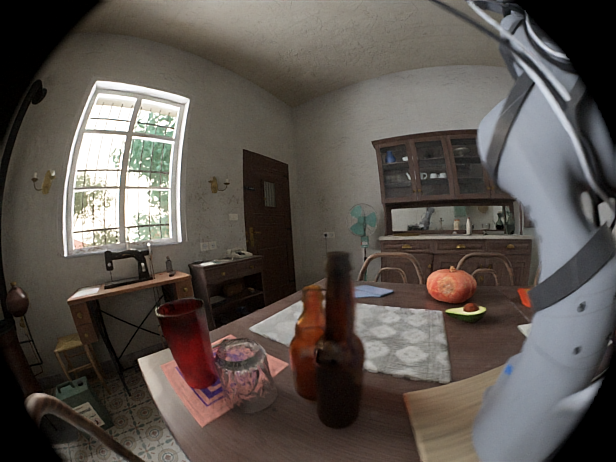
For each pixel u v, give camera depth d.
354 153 2.401
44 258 0.431
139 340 1.096
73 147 0.551
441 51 1.104
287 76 2.007
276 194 2.595
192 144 1.516
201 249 1.690
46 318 0.379
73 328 0.595
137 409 0.580
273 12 0.864
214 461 0.109
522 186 0.088
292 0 0.719
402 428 0.152
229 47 1.271
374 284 0.811
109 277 0.944
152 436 0.443
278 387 0.262
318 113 2.607
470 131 1.273
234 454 0.127
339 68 1.853
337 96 2.373
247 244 2.200
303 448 0.145
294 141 2.938
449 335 0.334
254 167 2.259
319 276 2.977
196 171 1.599
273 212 2.577
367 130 2.235
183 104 1.406
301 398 0.236
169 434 0.507
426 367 0.251
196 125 1.511
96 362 0.661
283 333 0.444
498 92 1.018
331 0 0.718
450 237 1.475
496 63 0.783
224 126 1.804
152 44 0.726
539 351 0.059
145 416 0.557
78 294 0.568
